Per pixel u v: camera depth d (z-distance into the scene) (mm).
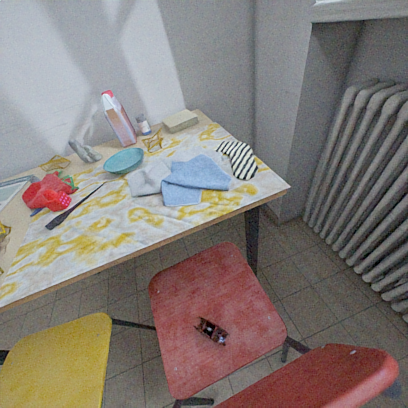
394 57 521
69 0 541
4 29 537
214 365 466
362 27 562
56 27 566
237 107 925
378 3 362
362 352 203
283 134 817
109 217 455
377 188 575
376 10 369
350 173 689
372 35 547
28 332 1121
